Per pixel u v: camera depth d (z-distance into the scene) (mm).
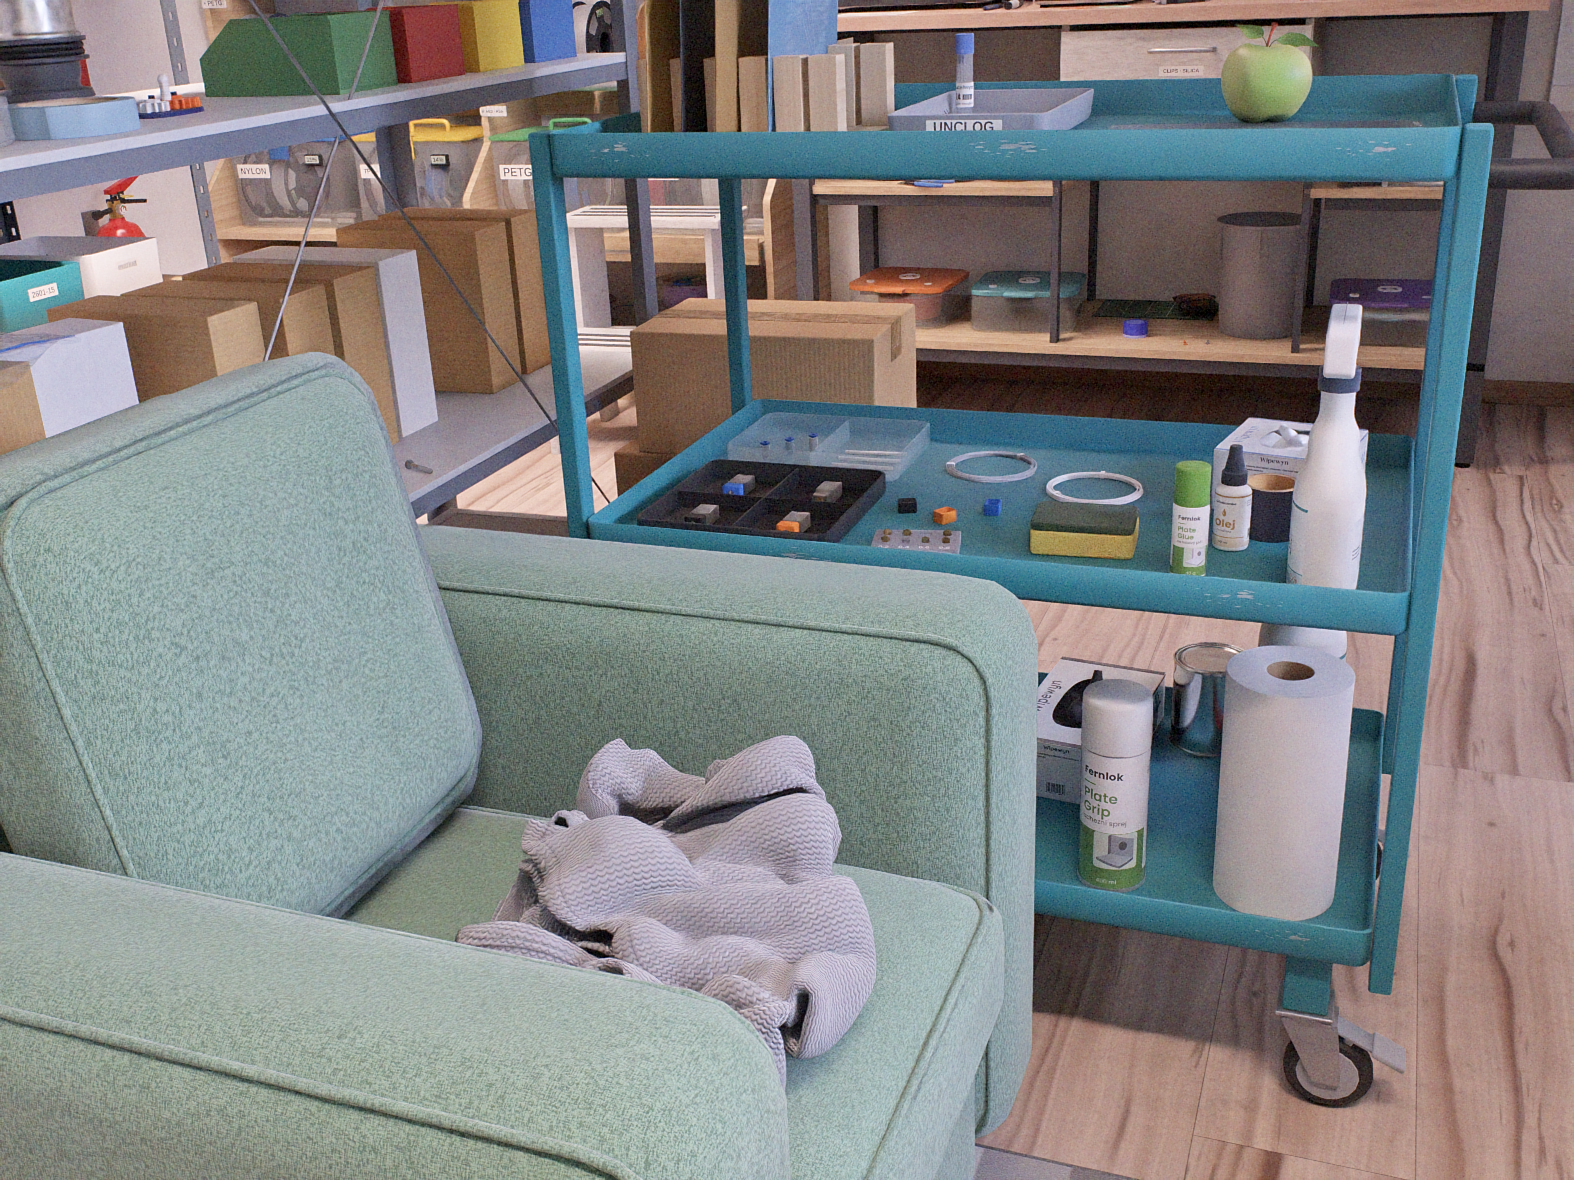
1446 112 1476
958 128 1417
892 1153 879
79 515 875
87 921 784
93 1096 719
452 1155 655
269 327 1628
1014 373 3964
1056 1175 1406
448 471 1726
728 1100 669
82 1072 722
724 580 1173
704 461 1759
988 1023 1061
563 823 1076
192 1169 704
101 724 882
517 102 4062
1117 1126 1469
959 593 1133
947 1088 960
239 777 948
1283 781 1400
